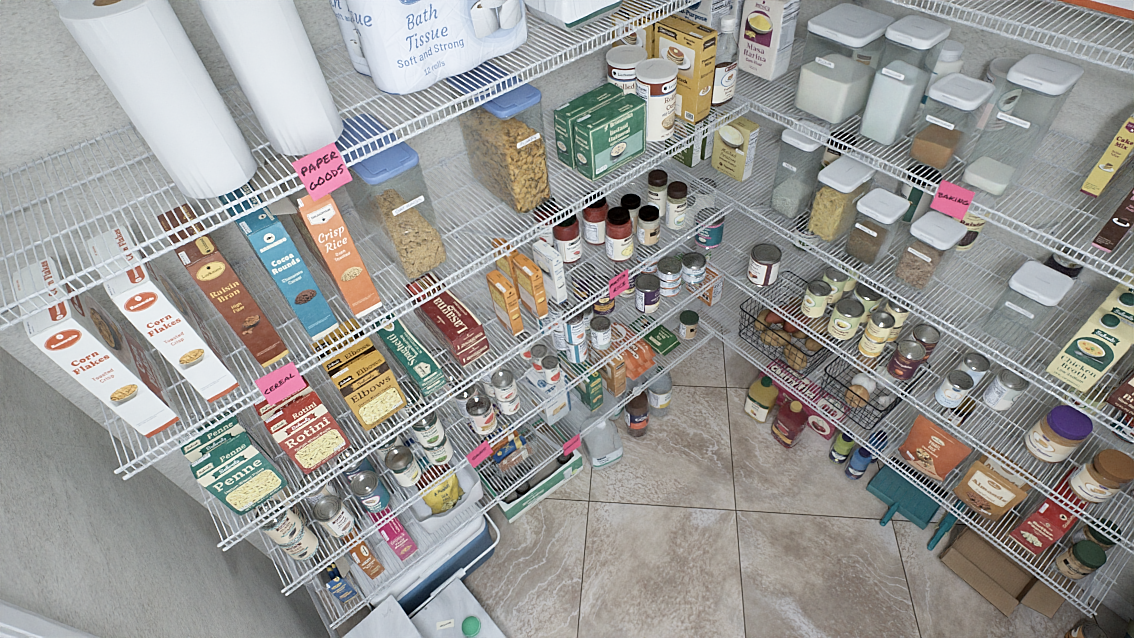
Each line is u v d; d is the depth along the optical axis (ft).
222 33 2.891
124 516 4.181
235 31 2.867
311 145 3.359
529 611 7.628
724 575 7.727
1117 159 4.230
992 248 5.828
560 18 4.050
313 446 4.672
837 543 7.876
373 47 3.506
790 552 7.848
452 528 7.209
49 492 3.476
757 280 7.133
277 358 4.041
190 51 2.825
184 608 4.157
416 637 6.010
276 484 4.674
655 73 4.999
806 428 8.985
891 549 7.775
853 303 6.435
